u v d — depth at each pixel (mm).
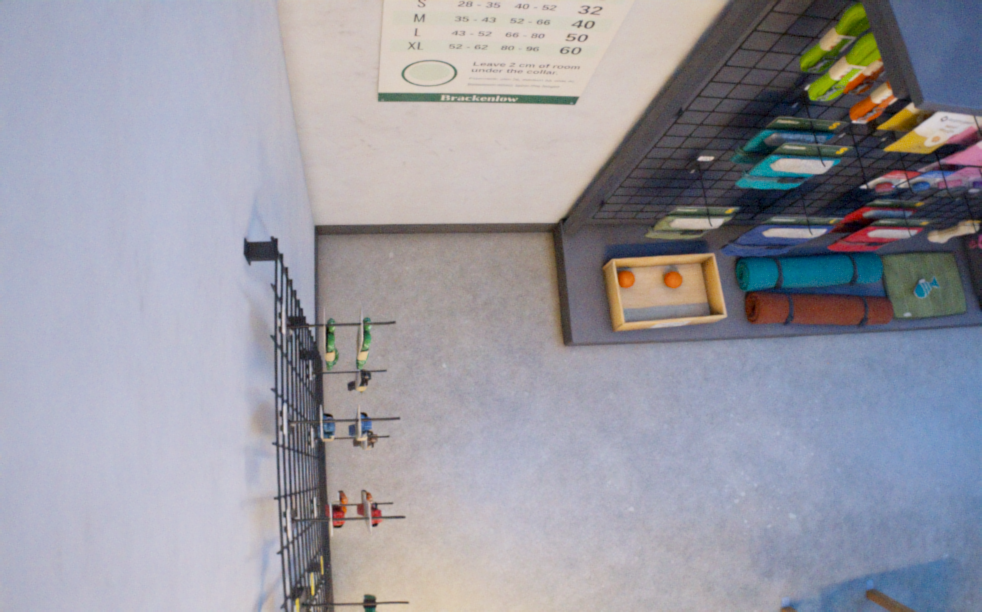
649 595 2675
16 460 310
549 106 1955
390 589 2548
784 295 2807
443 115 1972
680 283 2789
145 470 526
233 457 908
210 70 796
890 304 2862
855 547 2843
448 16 1511
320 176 2319
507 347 2854
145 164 552
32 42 326
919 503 2939
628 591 2669
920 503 2939
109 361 461
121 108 485
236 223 998
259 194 1236
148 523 519
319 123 1964
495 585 2607
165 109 607
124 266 500
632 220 2844
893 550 2864
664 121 1917
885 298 2884
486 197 2599
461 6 1478
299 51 1606
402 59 1669
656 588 2686
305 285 2266
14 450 309
